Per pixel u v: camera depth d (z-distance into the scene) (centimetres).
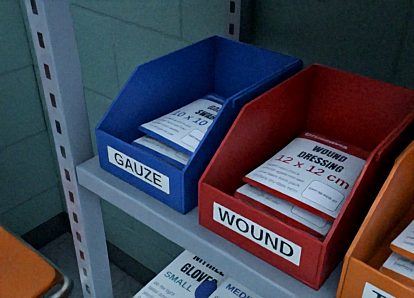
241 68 70.1
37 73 142.2
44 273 94.9
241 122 51.8
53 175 163.0
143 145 61.1
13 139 145.6
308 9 76.9
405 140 52.0
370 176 45.6
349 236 47.7
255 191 53.0
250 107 52.2
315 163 54.2
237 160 54.2
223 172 52.6
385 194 42.8
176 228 53.0
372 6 70.3
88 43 119.4
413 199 54.8
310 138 59.5
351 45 74.8
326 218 47.3
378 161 45.9
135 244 148.9
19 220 158.9
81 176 62.4
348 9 72.7
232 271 49.6
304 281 45.9
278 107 57.7
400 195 48.2
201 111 64.5
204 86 73.0
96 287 75.7
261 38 85.0
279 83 60.7
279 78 59.6
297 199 49.5
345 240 46.9
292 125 63.0
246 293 72.0
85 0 112.8
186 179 51.8
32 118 148.1
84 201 66.4
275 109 57.2
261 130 56.3
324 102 63.4
